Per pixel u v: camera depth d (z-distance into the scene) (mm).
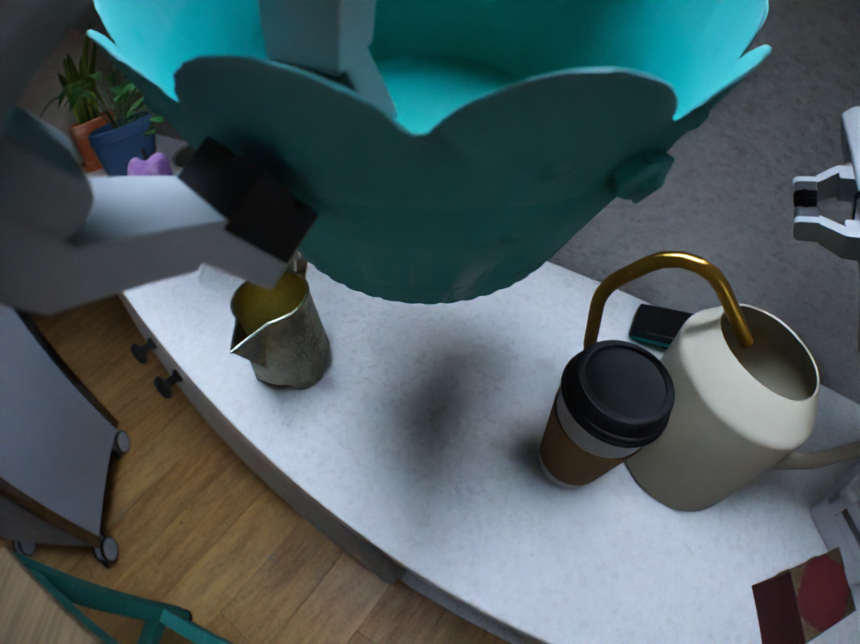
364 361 308
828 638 108
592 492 230
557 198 64
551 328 353
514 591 179
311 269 399
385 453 247
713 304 367
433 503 222
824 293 276
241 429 246
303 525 778
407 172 50
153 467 806
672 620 156
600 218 393
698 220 330
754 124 248
